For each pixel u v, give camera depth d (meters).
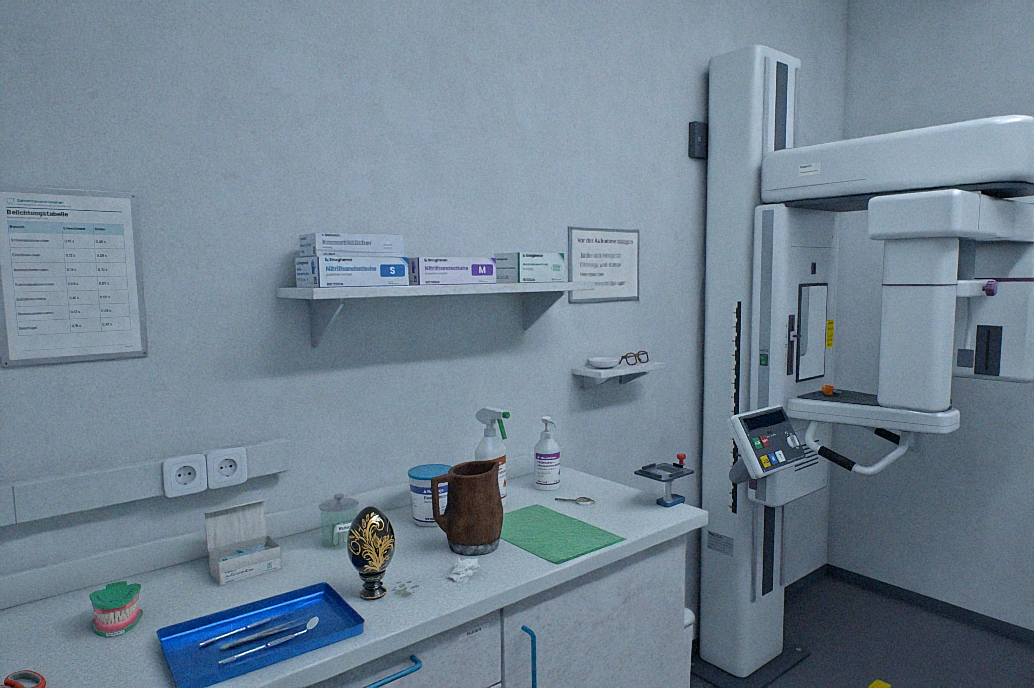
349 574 1.341
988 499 2.745
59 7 1.214
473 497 1.405
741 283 2.314
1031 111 2.535
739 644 2.441
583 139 2.057
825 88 2.951
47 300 1.230
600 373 2.001
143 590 1.284
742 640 2.437
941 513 2.886
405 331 1.715
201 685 0.971
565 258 2.047
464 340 1.833
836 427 3.211
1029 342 2.075
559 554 1.415
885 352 1.790
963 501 2.817
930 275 1.691
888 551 3.069
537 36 1.913
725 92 2.304
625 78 2.153
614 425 2.245
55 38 1.214
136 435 1.345
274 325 1.503
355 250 1.447
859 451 3.136
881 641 2.708
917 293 1.718
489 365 1.894
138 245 1.316
